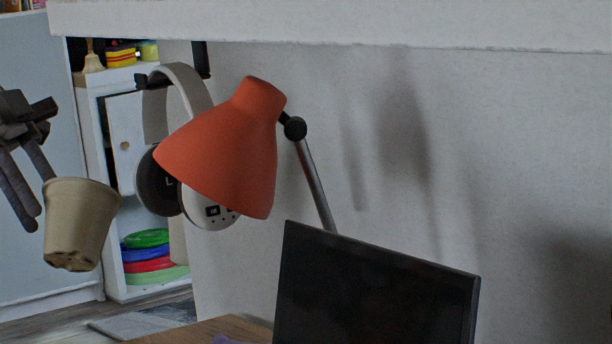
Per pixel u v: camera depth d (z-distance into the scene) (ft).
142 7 4.562
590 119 4.145
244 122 4.657
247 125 4.655
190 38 4.287
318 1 3.564
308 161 4.766
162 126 5.514
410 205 5.109
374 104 5.189
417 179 5.033
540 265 4.497
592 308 4.310
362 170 5.359
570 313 4.410
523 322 4.640
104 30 4.895
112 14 4.801
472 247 4.814
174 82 5.126
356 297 4.080
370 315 4.004
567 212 4.325
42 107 5.669
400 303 3.866
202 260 6.876
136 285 17.079
